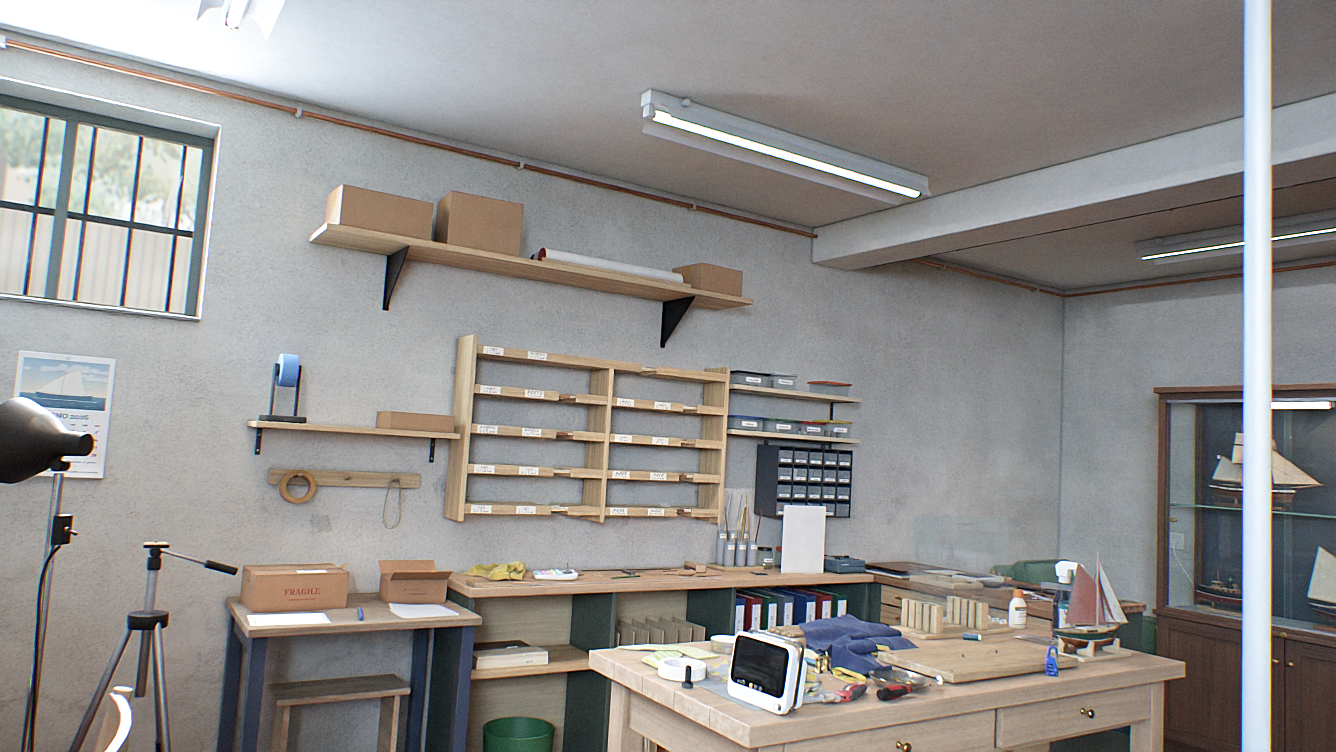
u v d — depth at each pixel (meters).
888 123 2.863
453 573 3.184
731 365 3.922
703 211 3.873
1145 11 2.080
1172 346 4.714
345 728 2.981
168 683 2.708
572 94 2.783
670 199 3.737
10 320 2.534
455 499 3.100
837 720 1.712
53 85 2.612
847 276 4.326
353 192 2.844
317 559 2.956
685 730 1.870
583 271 3.248
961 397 4.745
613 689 2.103
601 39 2.394
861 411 4.340
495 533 3.297
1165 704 4.179
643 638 3.380
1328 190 3.242
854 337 4.335
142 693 2.317
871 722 1.760
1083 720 2.193
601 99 2.809
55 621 2.562
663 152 3.274
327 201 2.976
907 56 2.385
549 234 3.467
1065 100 2.603
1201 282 4.621
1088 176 3.035
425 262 3.195
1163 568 4.256
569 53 2.492
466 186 3.291
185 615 2.740
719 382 3.738
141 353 2.706
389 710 2.860
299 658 2.913
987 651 2.266
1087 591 2.432
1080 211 3.116
